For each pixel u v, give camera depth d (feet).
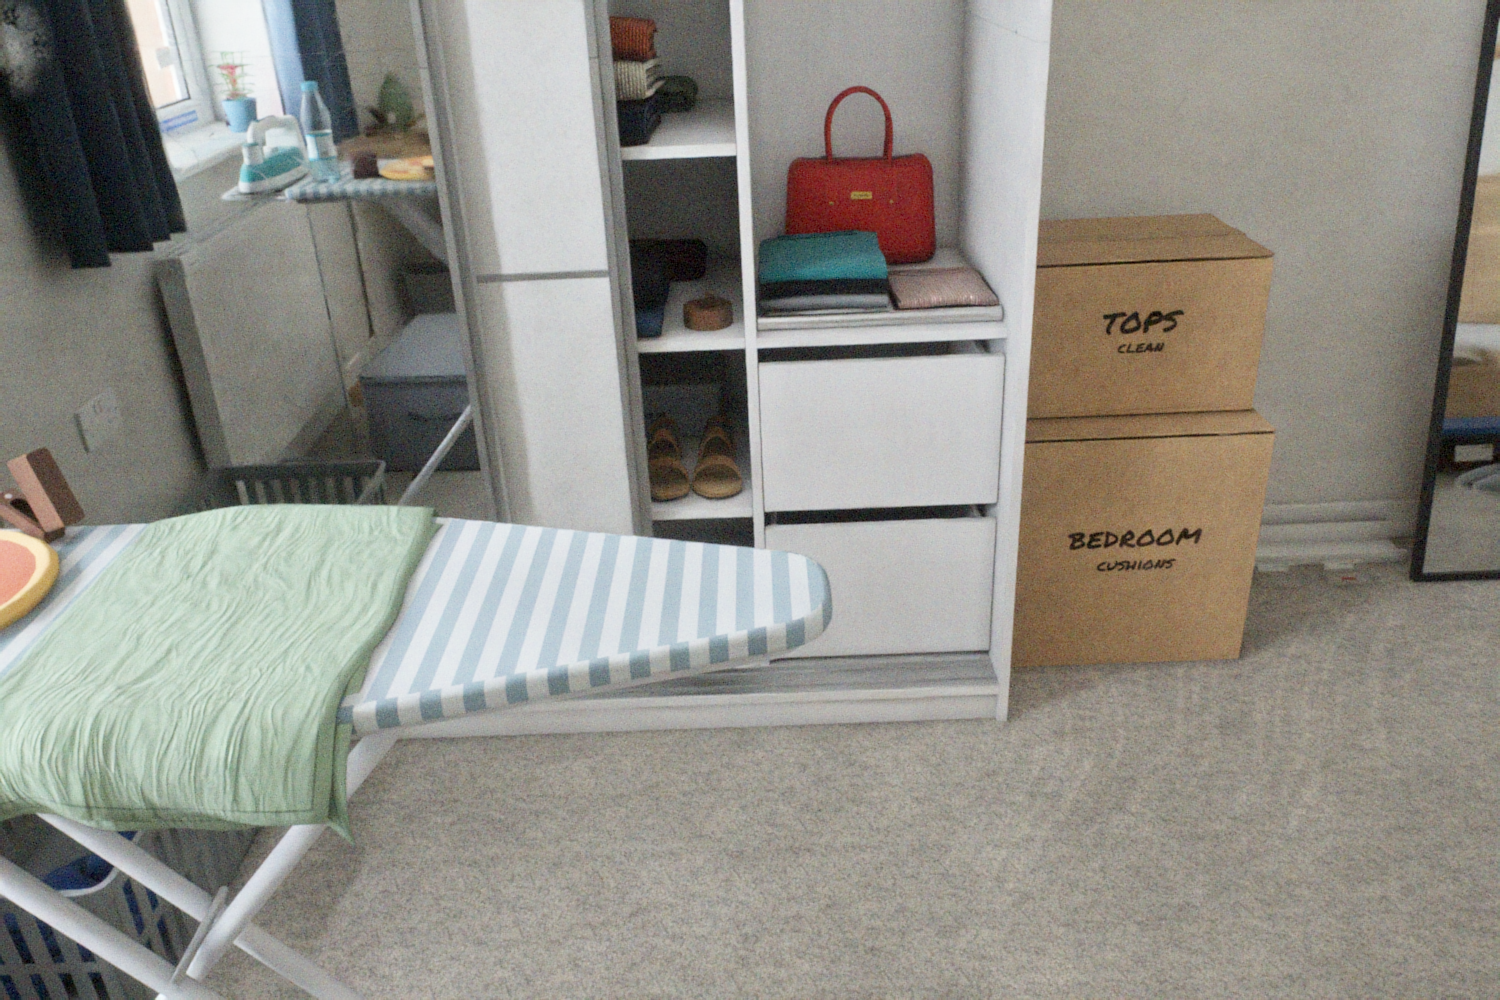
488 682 2.908
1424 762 6.854
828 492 7.027
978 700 7.346
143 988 5.465
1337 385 8.730
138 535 3.707
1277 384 8.727
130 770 2.778
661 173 7.984
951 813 6.641
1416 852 6.220
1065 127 7.933
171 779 2.768
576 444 6.768
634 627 3.099
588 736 7.414
